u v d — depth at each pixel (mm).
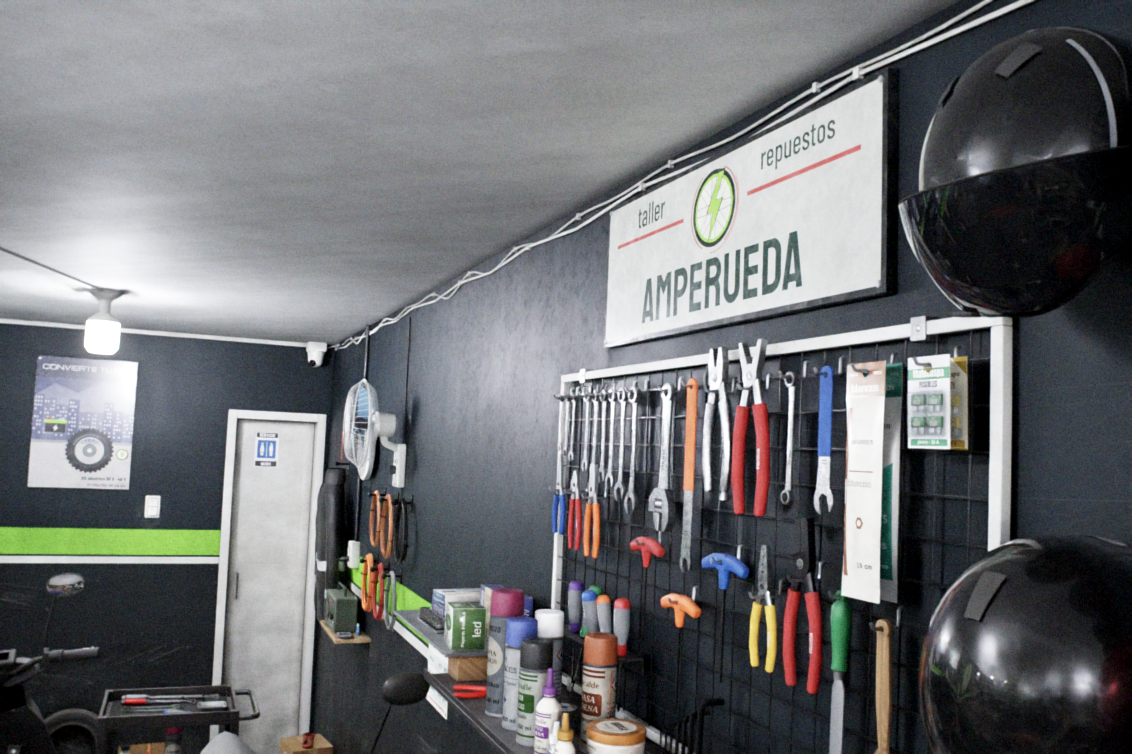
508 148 1677
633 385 1727
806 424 1276
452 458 2893
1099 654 681
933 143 809
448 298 3040
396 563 3322
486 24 1182
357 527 4231
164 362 4941
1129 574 726
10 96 1493
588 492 1887
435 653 2924
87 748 4699
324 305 3745
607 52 1252
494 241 2447
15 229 2519
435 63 1312
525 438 2301
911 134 1121
